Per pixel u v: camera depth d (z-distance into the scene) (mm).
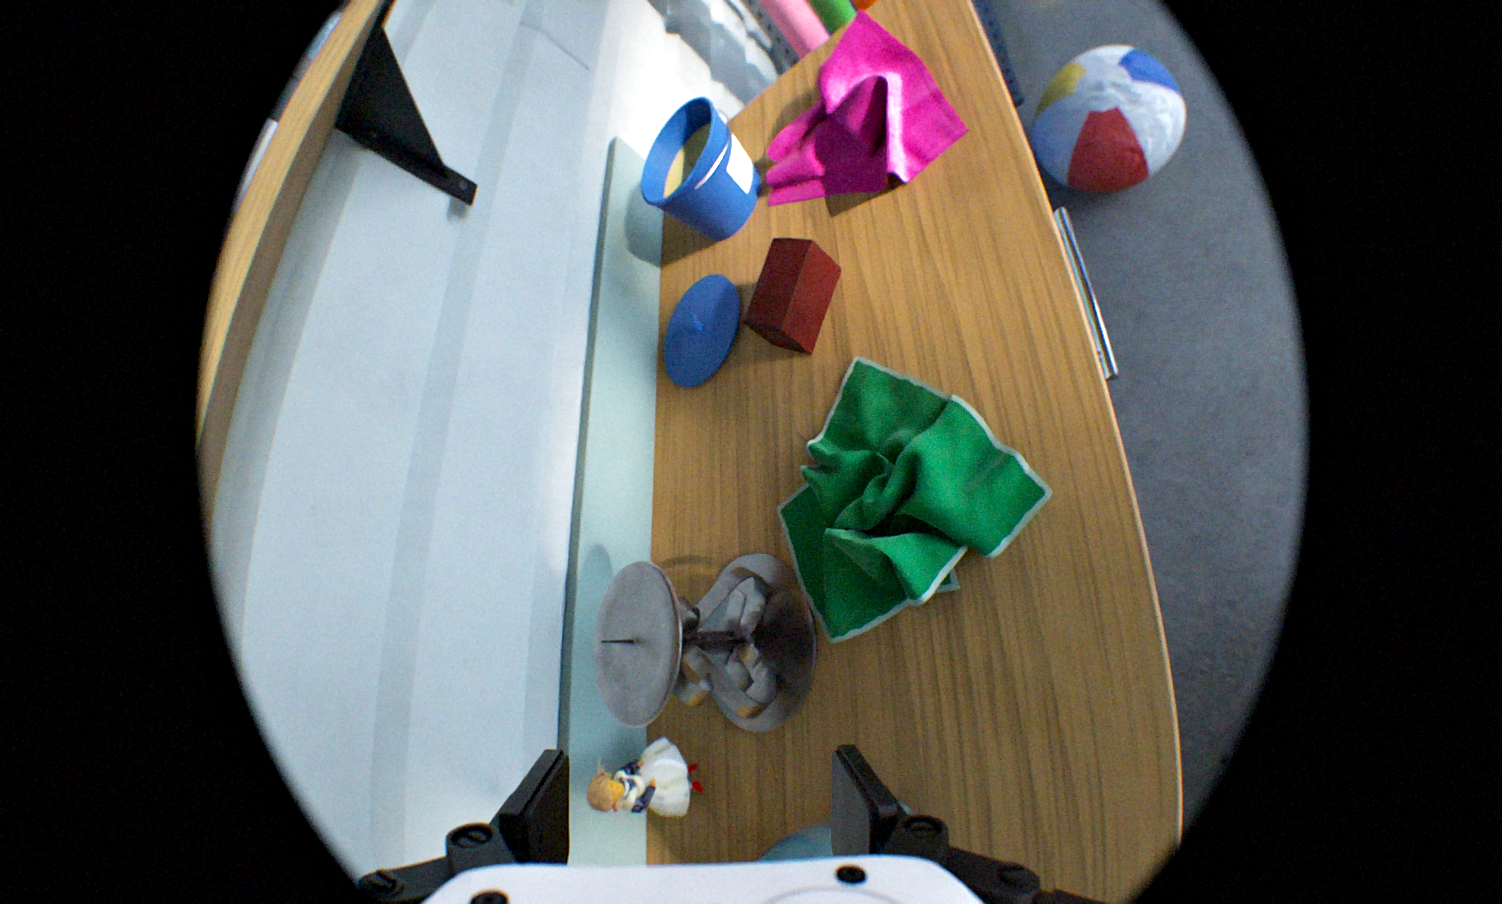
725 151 501
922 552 322
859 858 86
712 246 593
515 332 488
